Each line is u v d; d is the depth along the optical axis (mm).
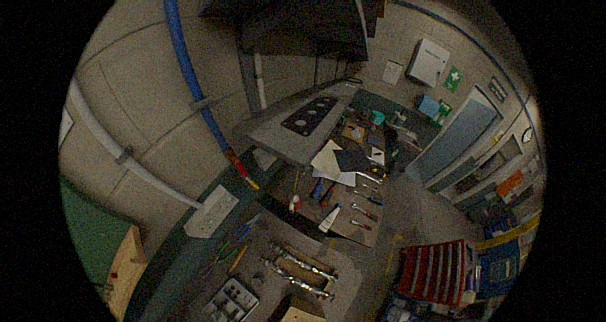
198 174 224
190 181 205
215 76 164
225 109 232
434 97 701
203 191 255
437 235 876
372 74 1031
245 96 267
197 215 228
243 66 199
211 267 279
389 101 1136
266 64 262
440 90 597
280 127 268
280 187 604
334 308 214
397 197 1444
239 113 279
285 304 229
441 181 1182
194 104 131
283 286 285
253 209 509
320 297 235
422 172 1734
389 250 935
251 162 427
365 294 615
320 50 421
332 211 506
